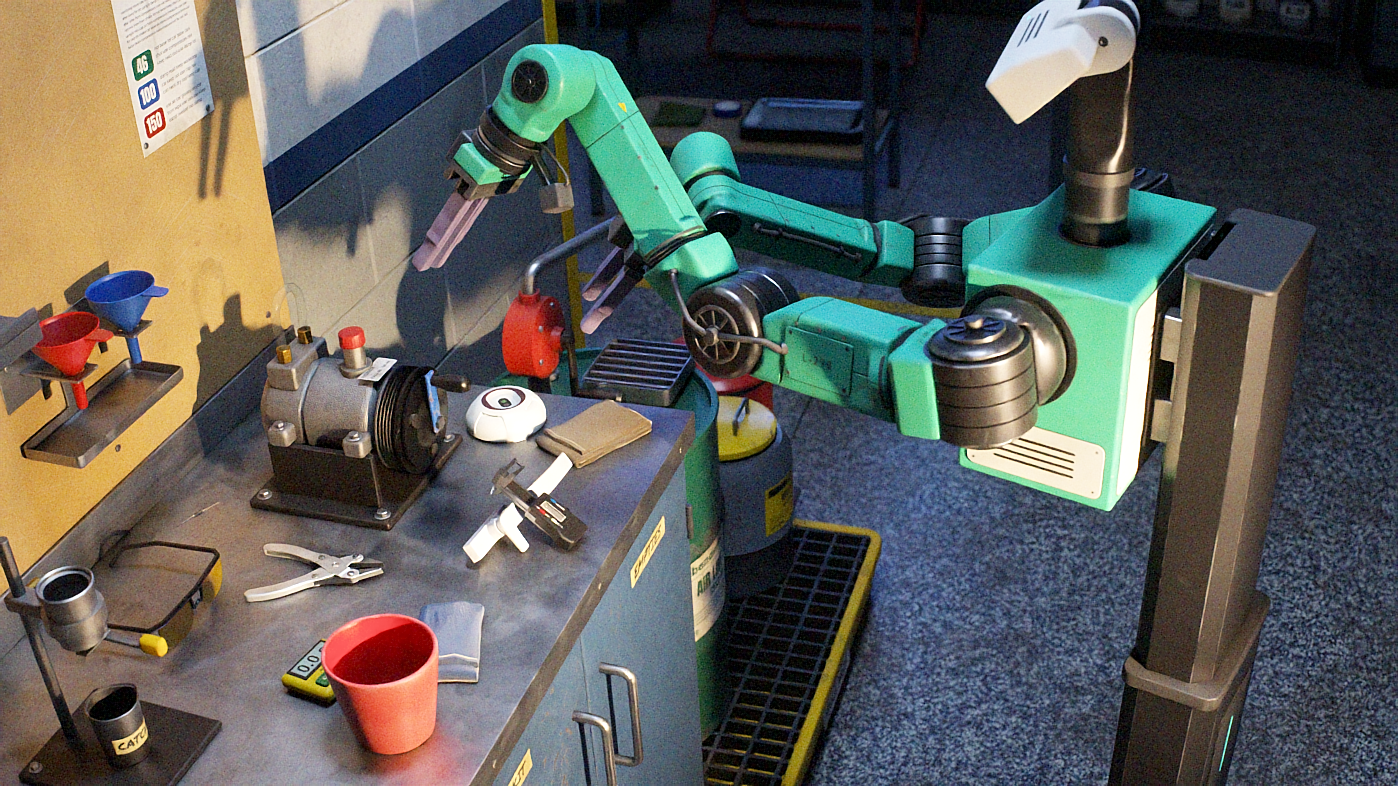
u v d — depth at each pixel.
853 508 3.228
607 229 2.144
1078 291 1.240
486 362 2.680
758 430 2.692
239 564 1.609
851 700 2.692
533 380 2.112
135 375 1.632
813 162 4.386
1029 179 4.803
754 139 4.475
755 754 2.566
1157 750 1.433
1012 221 1.594
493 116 1.394
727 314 1.346
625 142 1.402
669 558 1.858
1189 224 1.350
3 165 1.407
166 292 1.504
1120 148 1.272
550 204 1.386
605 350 2.359
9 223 1.427
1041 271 1.275
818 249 1.607
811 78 5.797
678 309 1.404
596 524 1.648
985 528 3.135
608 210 4.730
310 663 1.426
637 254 1.633
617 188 1.416
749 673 2.589
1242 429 1.248
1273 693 2.614
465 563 1.595
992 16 6.490
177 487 1.753
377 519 1.658
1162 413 1.323
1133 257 1.293
